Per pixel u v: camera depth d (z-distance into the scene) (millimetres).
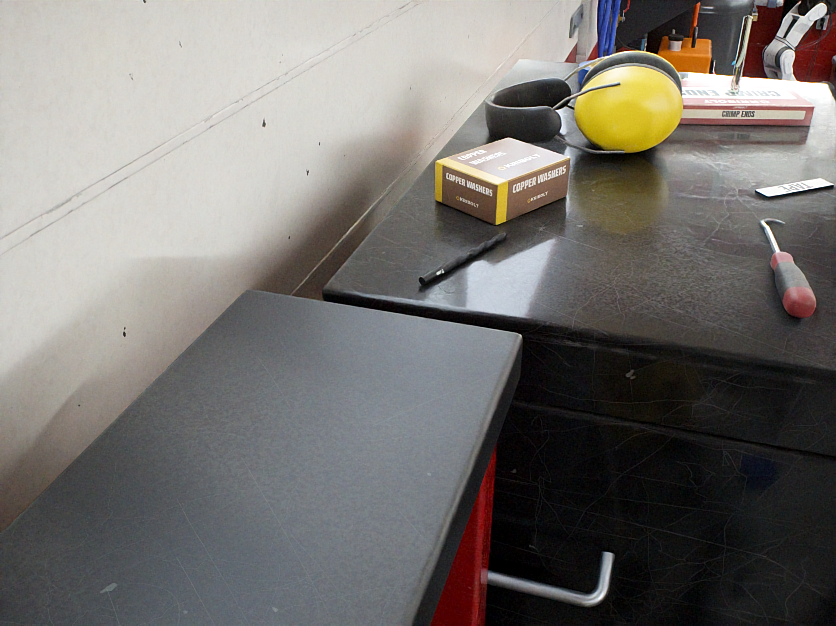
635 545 587
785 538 545
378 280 571
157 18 527
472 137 831
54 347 482
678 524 566
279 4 682
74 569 285
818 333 511
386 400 369
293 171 759
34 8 425
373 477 326
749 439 517
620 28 3230
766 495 533
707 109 859
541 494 591
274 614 269
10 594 275
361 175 933
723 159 778
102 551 292
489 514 473
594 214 667
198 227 616
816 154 792
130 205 531
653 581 599
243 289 701
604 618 633
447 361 396
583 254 605
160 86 542
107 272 519
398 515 308
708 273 580
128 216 531
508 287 562
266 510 310
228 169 645
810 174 746
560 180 683
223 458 335
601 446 554
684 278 573
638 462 551
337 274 578
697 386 509
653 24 3185
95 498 315
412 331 419
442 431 350
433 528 302
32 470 479
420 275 577
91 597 274
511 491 598
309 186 799
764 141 824
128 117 515
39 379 474
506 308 538
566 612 642
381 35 924
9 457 459
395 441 345
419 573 284
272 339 413
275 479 325
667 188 715
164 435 348
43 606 271
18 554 290
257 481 324
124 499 315
